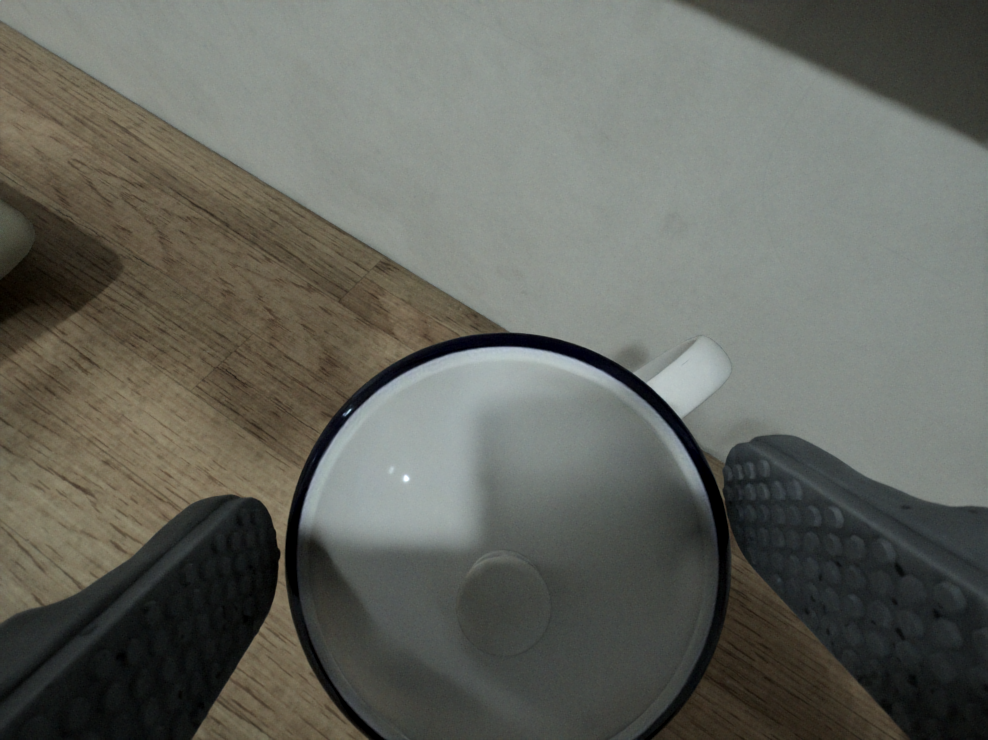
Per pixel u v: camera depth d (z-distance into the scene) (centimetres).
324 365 26.2
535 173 20.1
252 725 19.0
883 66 12.2
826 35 12.3
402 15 18.1
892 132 13.0
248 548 9.0
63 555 20.6
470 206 23.5
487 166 21.1
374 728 9.6
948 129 12.4
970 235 13.7
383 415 9.7
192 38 25.5
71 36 31.8
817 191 15.0
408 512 8.4
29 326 24.9
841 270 16.3
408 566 8.2
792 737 21.4
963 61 11.4
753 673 22.4
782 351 20.0
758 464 8.4
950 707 5.2
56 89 32.5
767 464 8.3
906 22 11.4
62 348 24.6
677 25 13.8
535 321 27.4
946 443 19.0
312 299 28.0
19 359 24.1
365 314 28.0
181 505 22.1
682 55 14.3
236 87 26.5
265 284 28.0
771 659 22.7
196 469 22.9
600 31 15.0
